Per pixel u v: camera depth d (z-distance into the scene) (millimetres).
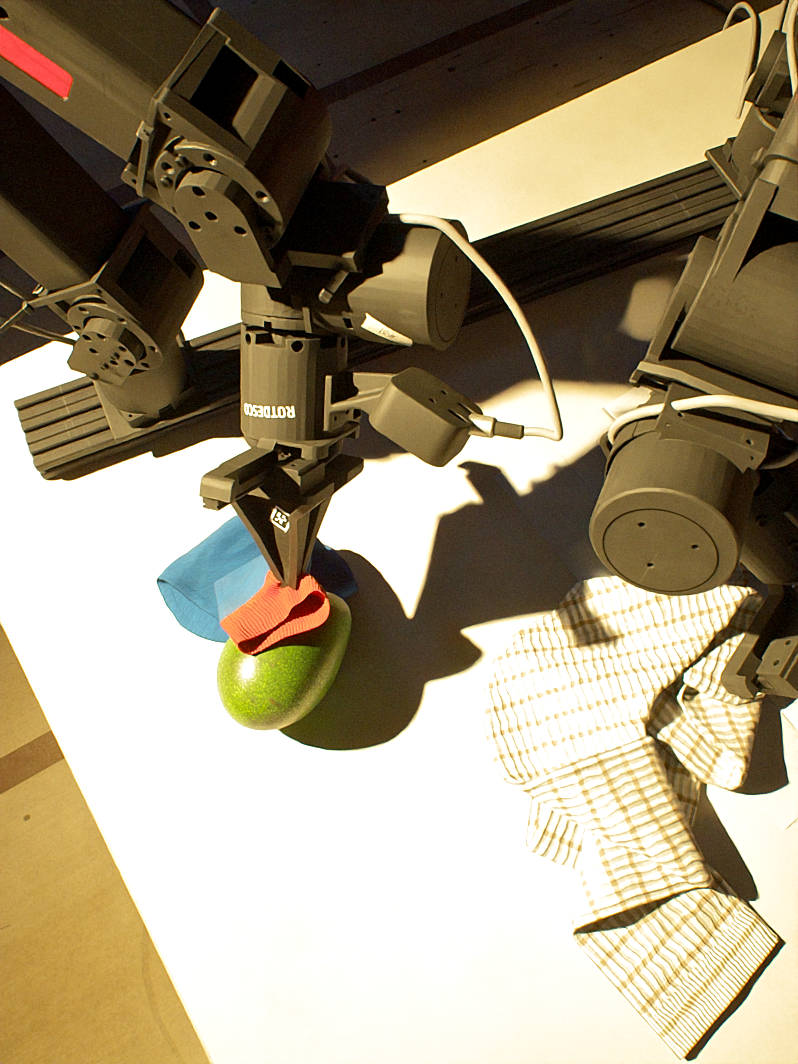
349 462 515
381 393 449
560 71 1881
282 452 486
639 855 522
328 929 519
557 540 621
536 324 695
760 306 348
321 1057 493
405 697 575
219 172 368
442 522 625
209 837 538
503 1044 498
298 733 564
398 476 639
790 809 552
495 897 528
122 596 598
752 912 524
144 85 349
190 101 364
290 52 1884
